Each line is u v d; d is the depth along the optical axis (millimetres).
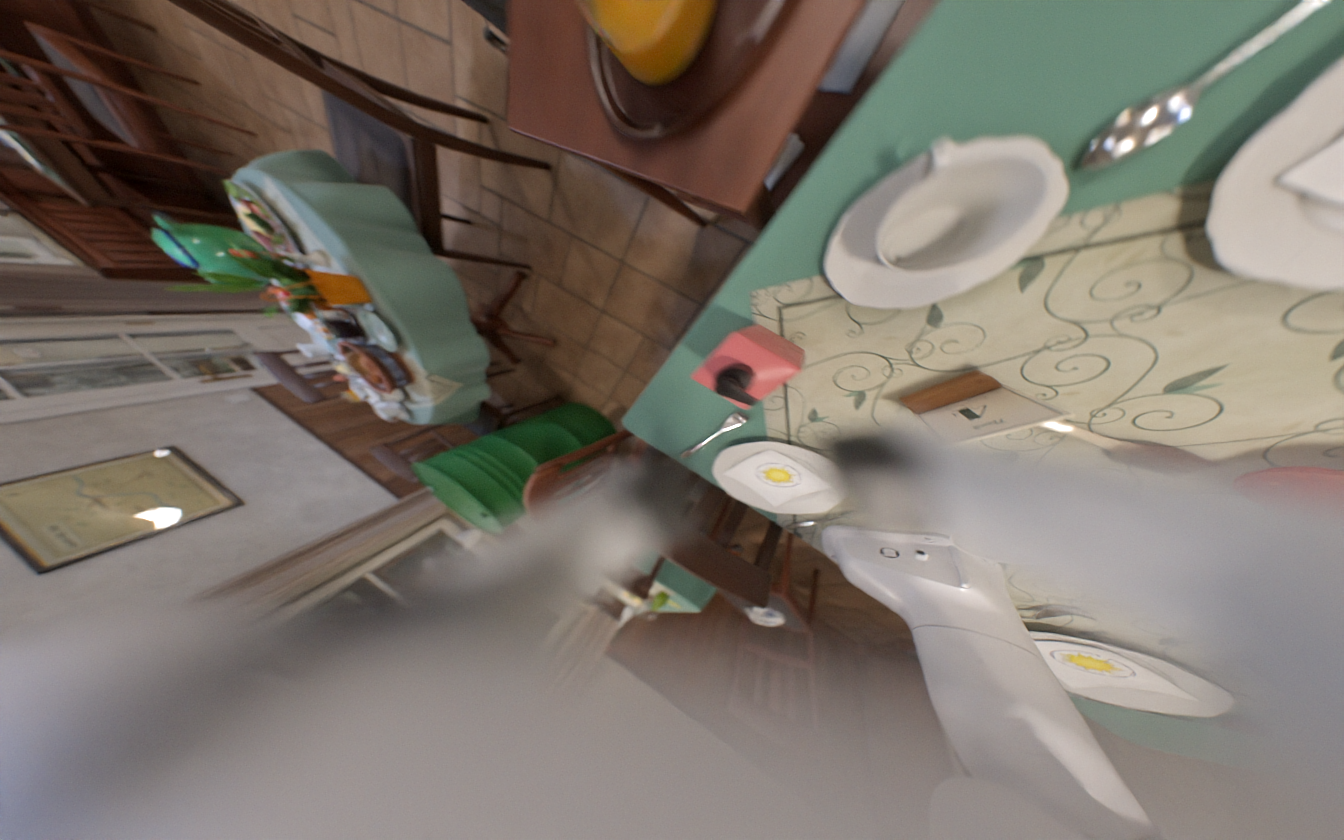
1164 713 395
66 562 956
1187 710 357
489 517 1131
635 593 779
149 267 1923
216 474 1302
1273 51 143
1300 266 162
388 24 953
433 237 924
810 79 239
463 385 1026
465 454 1156
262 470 1381
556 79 319
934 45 183
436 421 1171
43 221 1942
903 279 248
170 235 689
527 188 1072
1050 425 265
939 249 224
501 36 831
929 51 185
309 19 1070
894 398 314
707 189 315
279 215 697
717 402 429
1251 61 146
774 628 1791
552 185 1022
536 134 362
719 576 501
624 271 1092
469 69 922
